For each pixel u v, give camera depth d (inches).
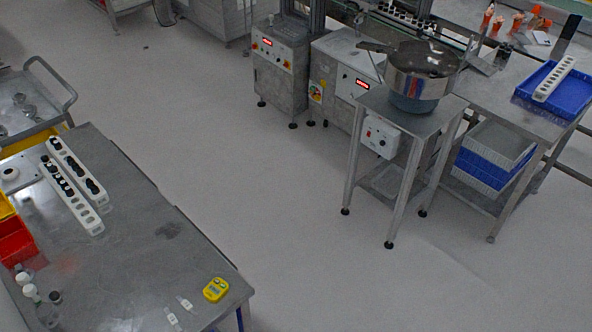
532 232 104.77
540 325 88.48
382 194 97.96
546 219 107.63
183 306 55.90
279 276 95.12
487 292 93.41
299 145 124.66
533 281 95.49
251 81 146.30
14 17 173.92
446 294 92.89
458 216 107.74
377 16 108.08
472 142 97.46
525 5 114.22
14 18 173.35
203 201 109.49
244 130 128.75
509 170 94.02
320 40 113.24
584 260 99.53
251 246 100.40
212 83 145.06
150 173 115.85
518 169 101.69
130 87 142.58
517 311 90.51
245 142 125.10
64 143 74.47
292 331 86.60
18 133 76.67
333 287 93.52
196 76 147.71
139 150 121.92
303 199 110.59
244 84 145.02
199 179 114.69
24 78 90.18
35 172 71.63
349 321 88.28
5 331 85.46
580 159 122.90
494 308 90.87
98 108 134.62
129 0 163.20
